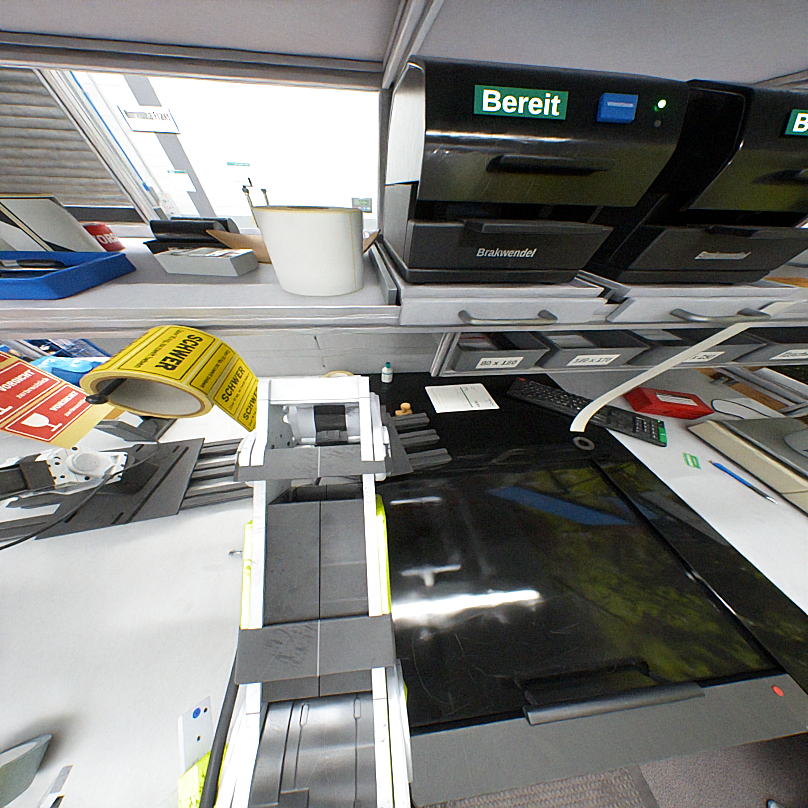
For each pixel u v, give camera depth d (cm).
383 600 11.1
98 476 38.2
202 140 247.0
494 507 51.0
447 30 30.3
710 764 76.0
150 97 220.8
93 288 30.5
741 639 36.6
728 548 45.3
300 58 37.3
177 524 45.8
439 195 20.2
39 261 32.6
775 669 35.0
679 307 27.8
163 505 44.6
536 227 19.9
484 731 29.1
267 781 9.0
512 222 20.4
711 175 21.1
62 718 29.0
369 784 9.2
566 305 26.2
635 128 18.3
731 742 29.0
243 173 271.2
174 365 20.9
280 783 9.1
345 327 28.6
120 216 121.0
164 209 294.8
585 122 17.9
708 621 38.1
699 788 72.8
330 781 9.2
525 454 60.4
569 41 31.6
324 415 17.7
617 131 18.3
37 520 42.5
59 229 34.6
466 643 35.5
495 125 17.4
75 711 29.4
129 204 282.0
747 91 18.8
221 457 57.4
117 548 42.6
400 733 10.2
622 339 42.4
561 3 25.4
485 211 32.4
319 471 11.6
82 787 25.7
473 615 37.9
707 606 39.5
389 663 10.4
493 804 69.6
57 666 32.1
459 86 16.6
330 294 30.4
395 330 29.0
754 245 26.6
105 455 40.7
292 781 9.1
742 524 48.7
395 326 29.2
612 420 68.4
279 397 12.9
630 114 17.7
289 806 8.6
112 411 53.3
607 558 44.4
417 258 24.9
